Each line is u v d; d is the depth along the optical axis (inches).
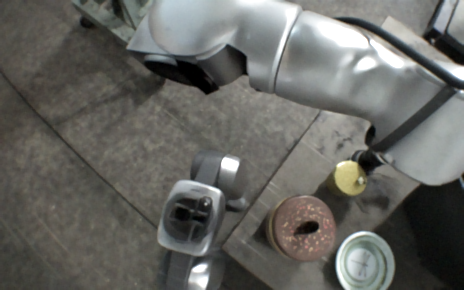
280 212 12.77
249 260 14.63
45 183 46.28
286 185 16.25
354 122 18.18
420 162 5.83
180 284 18.98
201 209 17.27
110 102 52.94
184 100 54.60
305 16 6.42
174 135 51.87
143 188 47.93
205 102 54.89
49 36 57.09
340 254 14.33
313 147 17.26
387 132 6.47
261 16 6.48
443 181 5.96
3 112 49.90
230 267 44.88
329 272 14.77
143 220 46.08
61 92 52.67
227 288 43.74
